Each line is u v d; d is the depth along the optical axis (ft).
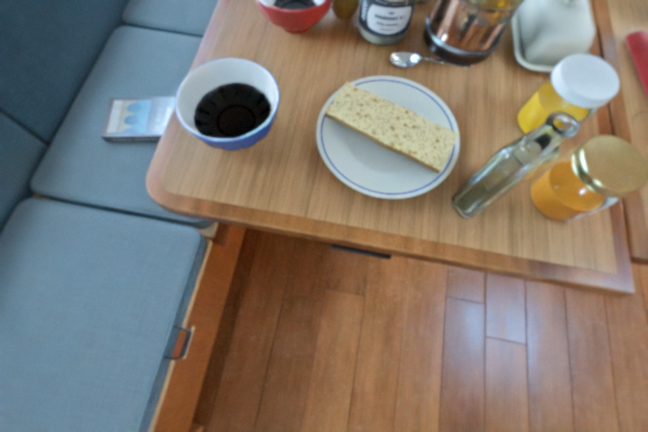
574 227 1.453
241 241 3.614
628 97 1.712
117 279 2.209
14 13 2.223
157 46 2.949
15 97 2.352
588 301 3.733
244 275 3.751
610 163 1.198
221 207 1.452
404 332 3.574
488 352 3.522
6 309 2.128
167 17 3.082
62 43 2.605
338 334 3.552
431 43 1.734
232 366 3.420
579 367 3.490
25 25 2.307
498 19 1.505
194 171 1.508
